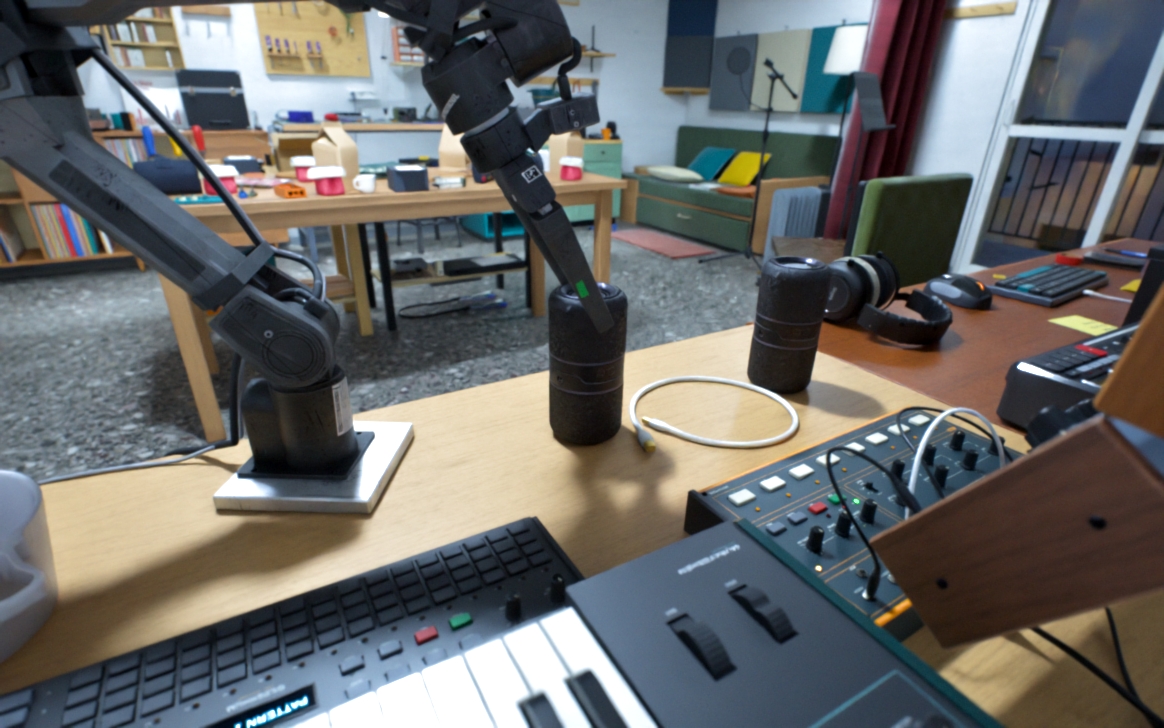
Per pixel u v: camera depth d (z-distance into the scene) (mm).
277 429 532
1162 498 224
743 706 251
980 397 743
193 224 460
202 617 411
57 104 406
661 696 255
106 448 1966
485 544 444
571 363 579
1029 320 1016
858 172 3963
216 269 456
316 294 506
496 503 532
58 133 400
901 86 3866
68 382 2403
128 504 521
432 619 378
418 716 247
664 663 269
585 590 308
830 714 249
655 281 3897
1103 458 237
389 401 2304
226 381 2437
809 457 537
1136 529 233
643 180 5444
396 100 4627
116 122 3726
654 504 535
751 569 324
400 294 3543
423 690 258
